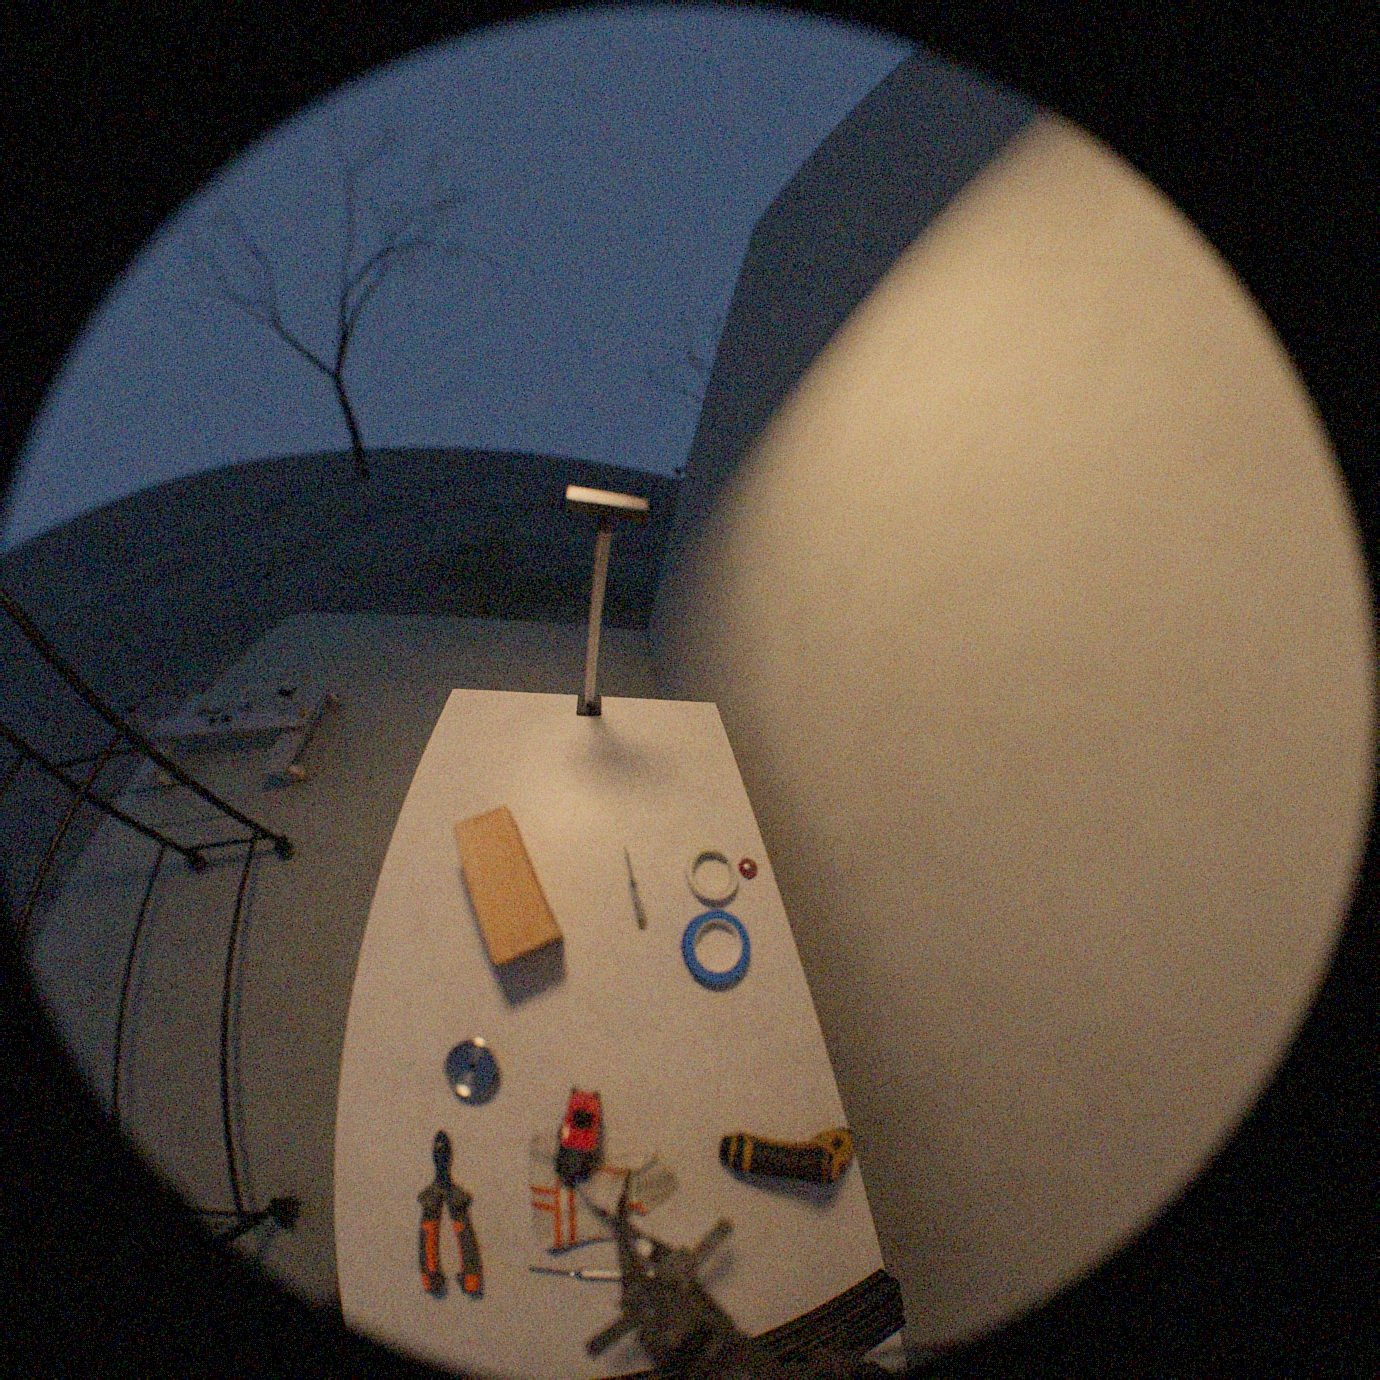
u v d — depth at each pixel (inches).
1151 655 4.81
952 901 11.32
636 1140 7.92
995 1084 5.93
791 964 15.98
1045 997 5.98
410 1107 6.25
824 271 16.01
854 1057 13.59
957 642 12.61
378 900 12.41
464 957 12.23
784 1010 13.82
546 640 82.08
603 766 23.91
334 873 29.68
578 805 20.96
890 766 16.40
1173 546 3.62
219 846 20.34
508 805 19.40
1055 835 7.62
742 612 36.20
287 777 33.07
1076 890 6.36
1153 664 4.76
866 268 12.01
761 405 30.56
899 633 16.11
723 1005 13.67
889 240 9.19
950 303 8.12
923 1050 9.82
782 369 25.50
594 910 16.21
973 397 9.29
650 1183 6.40
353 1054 6.79
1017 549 9.27
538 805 20.08
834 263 14.59
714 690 43.59
